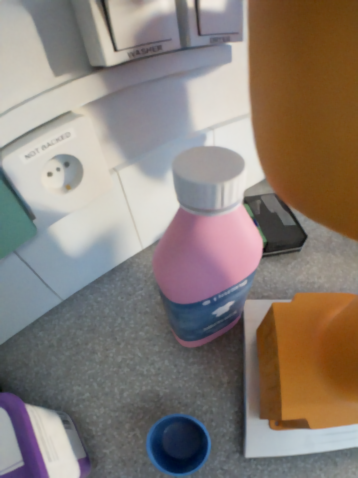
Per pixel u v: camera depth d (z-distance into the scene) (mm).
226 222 140
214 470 216
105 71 164
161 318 317
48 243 271
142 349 300
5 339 334
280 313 201
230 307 221
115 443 245
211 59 198
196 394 262
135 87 202
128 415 261
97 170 209
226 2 127
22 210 194
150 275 354
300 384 168
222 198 114
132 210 312
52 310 351
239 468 212
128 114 223
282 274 320
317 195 57
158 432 224
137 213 321
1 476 138
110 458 237
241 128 304
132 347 303
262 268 330
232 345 284
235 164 112
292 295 302
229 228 144
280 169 61
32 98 153
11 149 161
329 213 60
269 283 317
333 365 154
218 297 188
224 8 133
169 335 304
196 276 158
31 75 144
